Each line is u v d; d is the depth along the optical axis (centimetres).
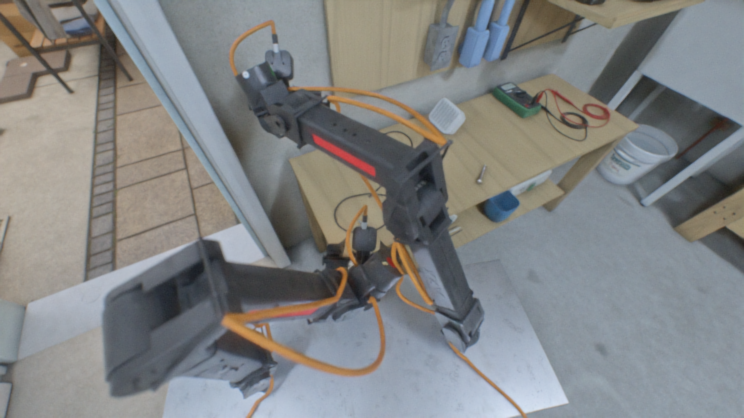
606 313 117.3
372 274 47.4
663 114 174.1
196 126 62.0
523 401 53.9
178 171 158.1
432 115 93.5
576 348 109.2
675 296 122.1
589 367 105.5
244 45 62.6
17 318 108.4
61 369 101.4
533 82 118.4
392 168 33.0
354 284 48.3
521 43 101.4
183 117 67.7
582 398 99.8
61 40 181.3
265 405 52.7
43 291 117.5
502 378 56.1
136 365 21.9
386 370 56.4
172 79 53.3
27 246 129.2
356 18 67.8
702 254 134.4
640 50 151.8
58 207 142.0
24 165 158.0
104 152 165.4
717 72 109.5
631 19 69.6
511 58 107.6
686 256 133.6
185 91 55.7
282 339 59.3
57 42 179.6
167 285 29.0
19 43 213.6
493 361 57.8
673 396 100.7
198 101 58.1
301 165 87.7
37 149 165.5
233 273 27.6
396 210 35.9
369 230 54.0
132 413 94.5
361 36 71.7
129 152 165.7
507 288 66.9
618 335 112.3
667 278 126.9
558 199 137.0
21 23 206.6
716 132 157.1
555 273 127.1
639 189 157.5
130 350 22.5
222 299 23.9
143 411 94.9
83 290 117.6
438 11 76.7
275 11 60.6
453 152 92.6
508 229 140.3
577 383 102.4
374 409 52.7
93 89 201.5
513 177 86.7
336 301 38.0
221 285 25.3
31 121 179.8
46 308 113.1
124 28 51.6
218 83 65.8
